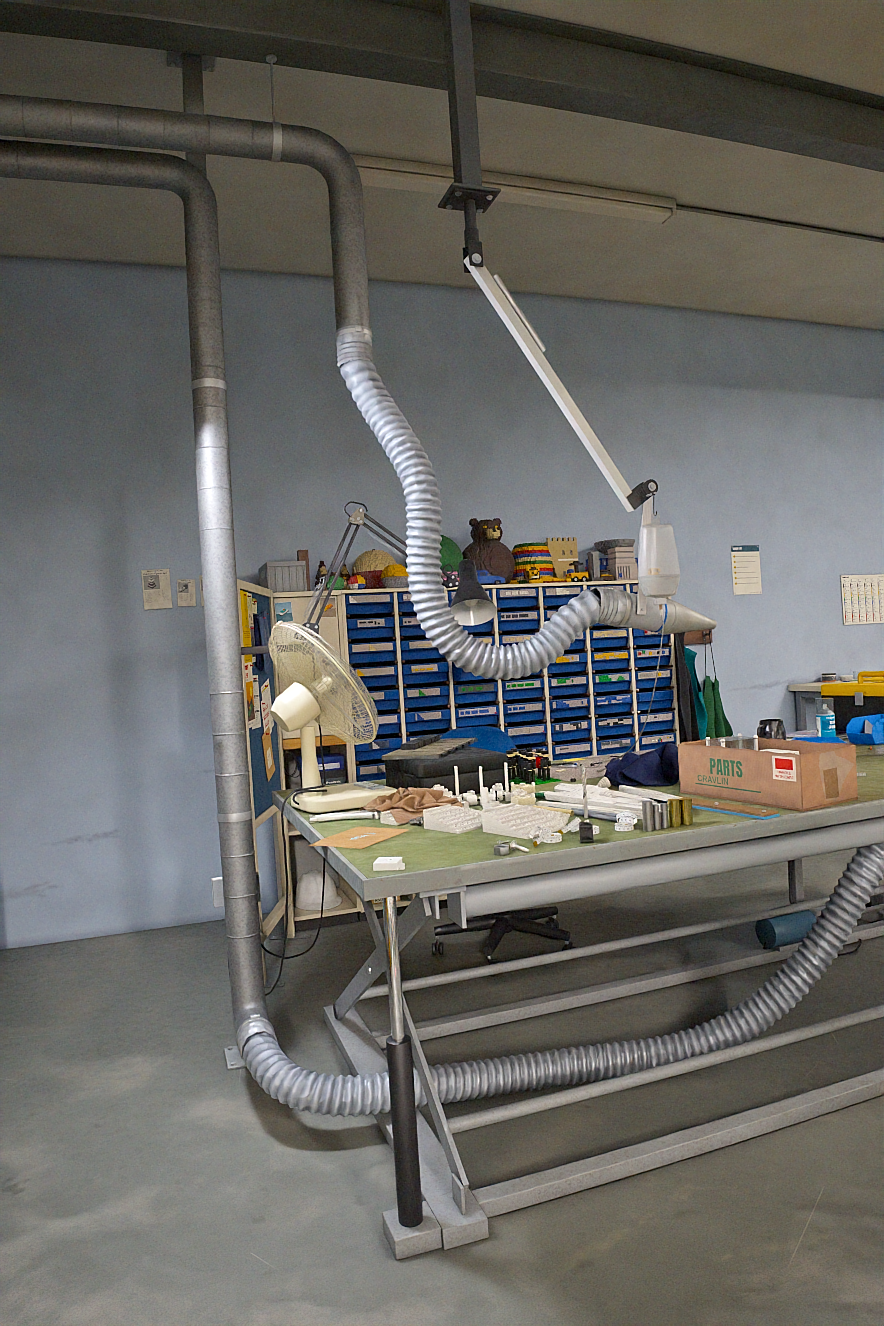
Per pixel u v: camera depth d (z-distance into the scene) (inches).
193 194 96.32
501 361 181.19
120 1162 80.85
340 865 71.43
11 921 149.13
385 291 173.11
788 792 78.89
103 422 155.35
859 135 118.85
